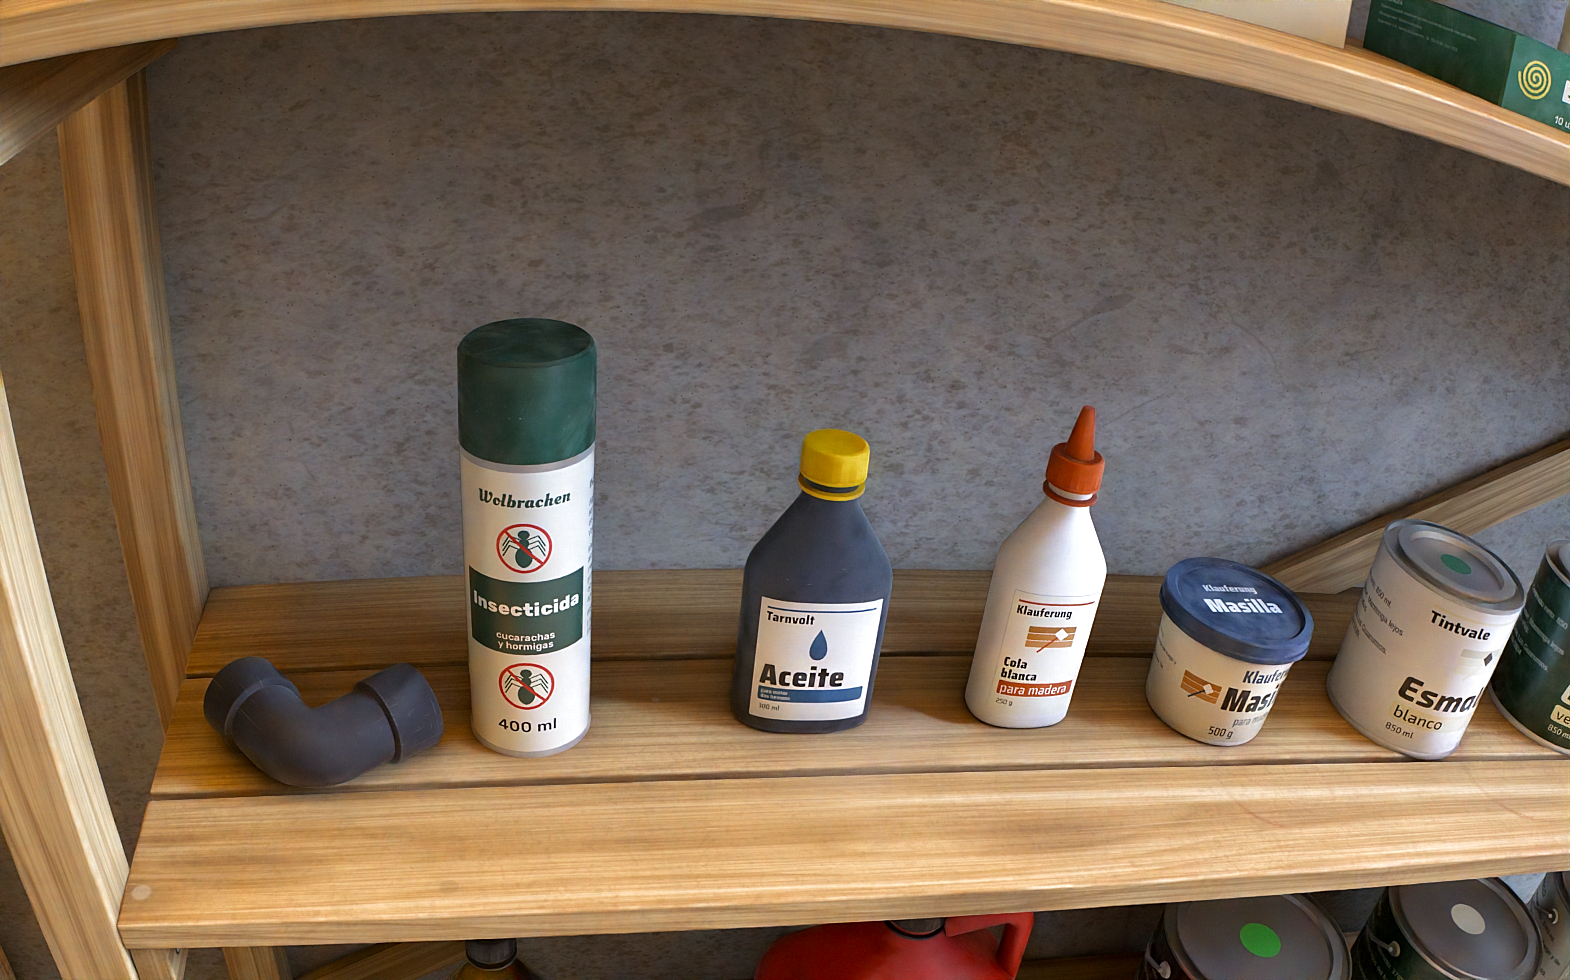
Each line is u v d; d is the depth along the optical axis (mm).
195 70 573
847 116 640
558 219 669
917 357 752
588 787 676
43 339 667
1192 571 728
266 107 596
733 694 717
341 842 636
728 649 773
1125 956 1174
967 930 870
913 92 631
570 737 695
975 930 873
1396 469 832
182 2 314
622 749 700
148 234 609
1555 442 819
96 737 879
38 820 535
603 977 1121
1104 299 731
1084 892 647
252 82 585
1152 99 636
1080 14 346
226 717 649
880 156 658
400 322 701
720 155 651
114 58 457
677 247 689
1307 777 720
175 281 659
